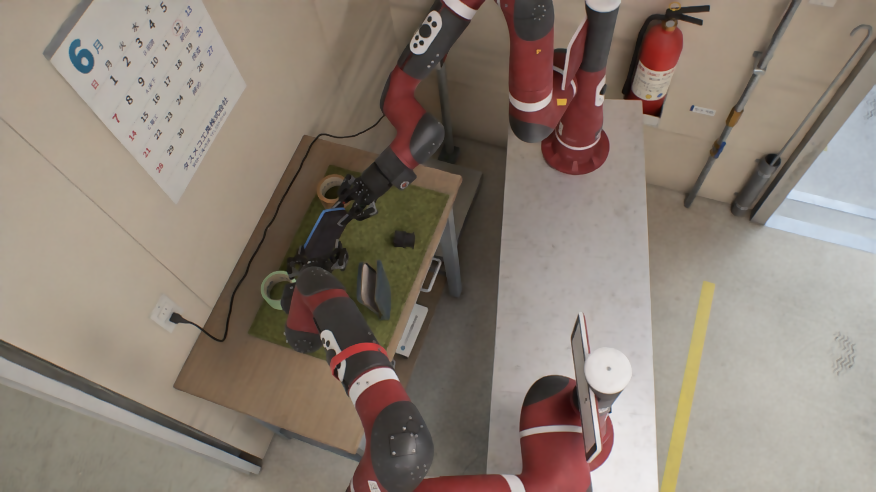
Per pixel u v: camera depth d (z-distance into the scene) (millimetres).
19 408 2767
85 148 1291
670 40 2087
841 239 2822
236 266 1969
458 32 1524
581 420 1313
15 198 1169
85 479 2620
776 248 2828
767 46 2047
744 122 2461
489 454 1688
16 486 2628
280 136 2022
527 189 2016
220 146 1730
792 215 2888
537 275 1891
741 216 2905
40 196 1220
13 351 1386
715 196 2922
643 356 1768
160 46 1407
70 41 1183
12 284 1214
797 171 2504
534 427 1346
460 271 2890
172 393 1837
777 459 2464
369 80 2576
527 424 1361
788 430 2506
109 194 1389
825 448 2468
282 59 1908
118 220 1437
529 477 1292
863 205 2884
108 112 1317
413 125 1578
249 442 2432
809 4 1945
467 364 2708
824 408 2530
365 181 1612
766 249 2829
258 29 1749
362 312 1871
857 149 3006
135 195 1467
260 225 2024
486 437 2576
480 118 3009
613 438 1673
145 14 1340
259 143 1914
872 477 2414
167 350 1755
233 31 1646
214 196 1767
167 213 1594
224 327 1887
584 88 1760
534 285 1879
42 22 1123
